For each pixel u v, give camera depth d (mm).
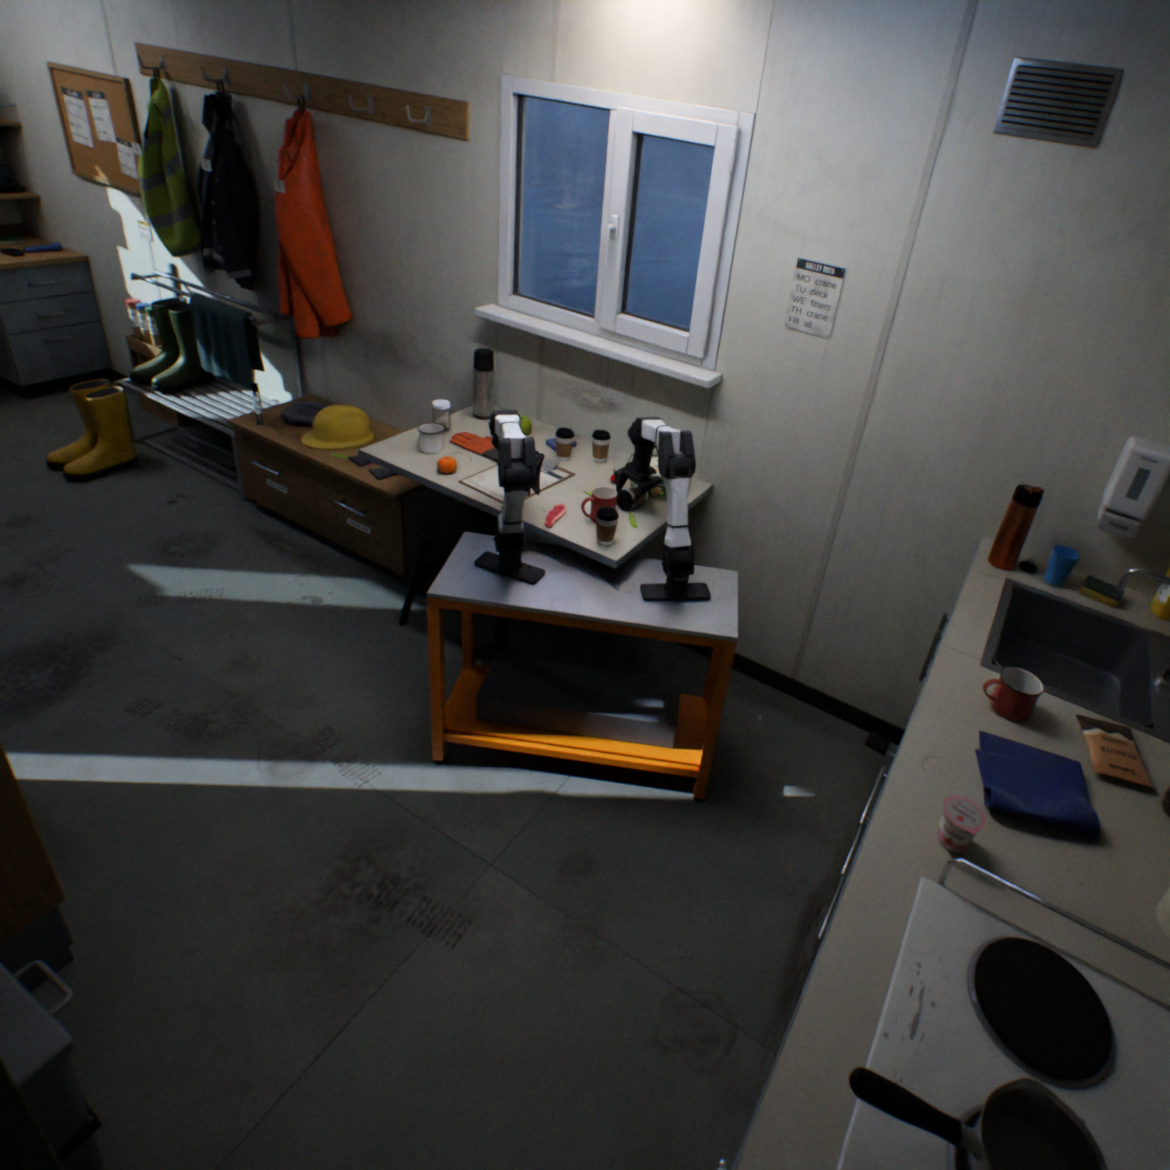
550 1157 1547
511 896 2018
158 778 2190
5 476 3434
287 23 2828
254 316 3574
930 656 1986
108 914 1847
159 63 3232
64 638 2618
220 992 1731
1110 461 2018
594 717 2301
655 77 2231
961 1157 876
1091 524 2100
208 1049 1633
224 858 2007
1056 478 2100
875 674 2627
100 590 2854
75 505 3308
